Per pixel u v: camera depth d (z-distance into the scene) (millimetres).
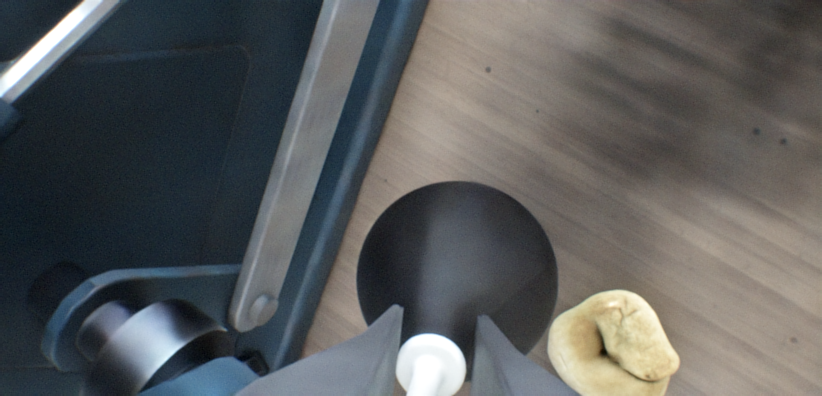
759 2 251
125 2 211
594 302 289
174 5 228
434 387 169
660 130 276
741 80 259
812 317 265
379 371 140
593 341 293
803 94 251
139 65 225
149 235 272
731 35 257
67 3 196
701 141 270
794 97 252
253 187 319
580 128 290
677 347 292
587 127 289
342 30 251
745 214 268
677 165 276
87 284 225
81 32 187
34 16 190
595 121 287
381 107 318
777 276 268
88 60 209
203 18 241
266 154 314
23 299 235
